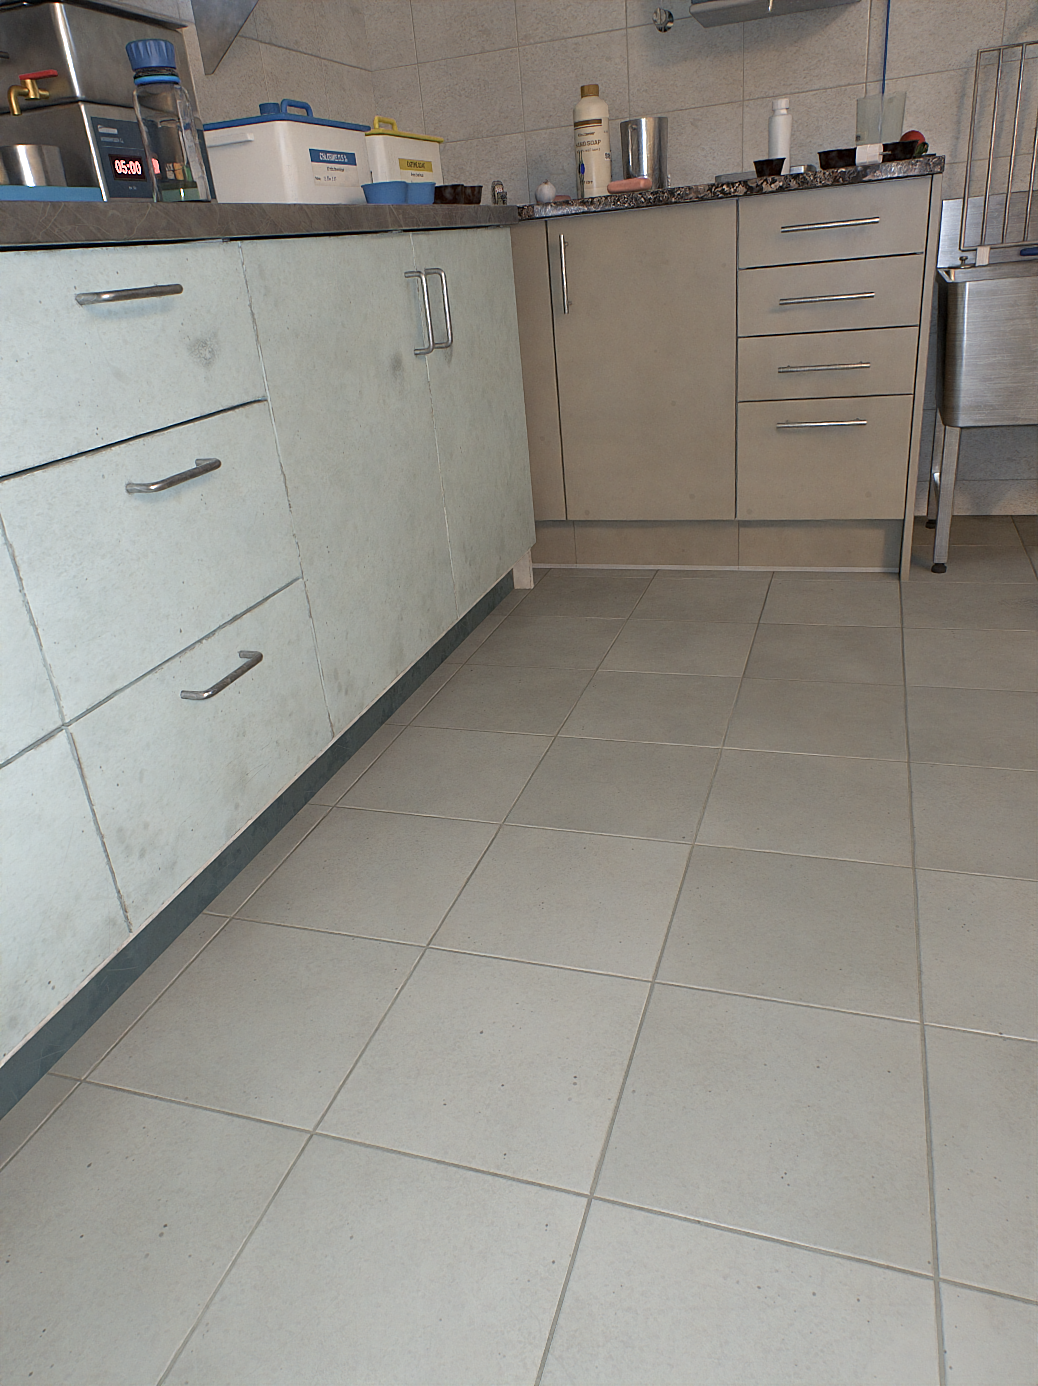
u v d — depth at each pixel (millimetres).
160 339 1152
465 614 2269
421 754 1773
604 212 2251
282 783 1449
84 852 1081
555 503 2564
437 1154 986
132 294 1050
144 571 1146
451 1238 902
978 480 2760
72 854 1064
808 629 2144
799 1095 1012
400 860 1468
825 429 2277
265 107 2185
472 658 2168
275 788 1432
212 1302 869
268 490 1375
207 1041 1160
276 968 1269
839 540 2437
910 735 1674
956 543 2586
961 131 2442
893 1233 869
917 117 2458
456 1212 925
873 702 1798
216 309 1246
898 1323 800
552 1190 937
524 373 2446
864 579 2400
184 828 1241
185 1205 960
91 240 1016
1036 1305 805
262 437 1354
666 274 2246
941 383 2305
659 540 2584
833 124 2519
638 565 2630
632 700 1898
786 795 1536
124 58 1355
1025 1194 892
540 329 2388
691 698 1882
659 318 2290
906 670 1911
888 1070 1031
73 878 1068
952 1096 995
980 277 2459
